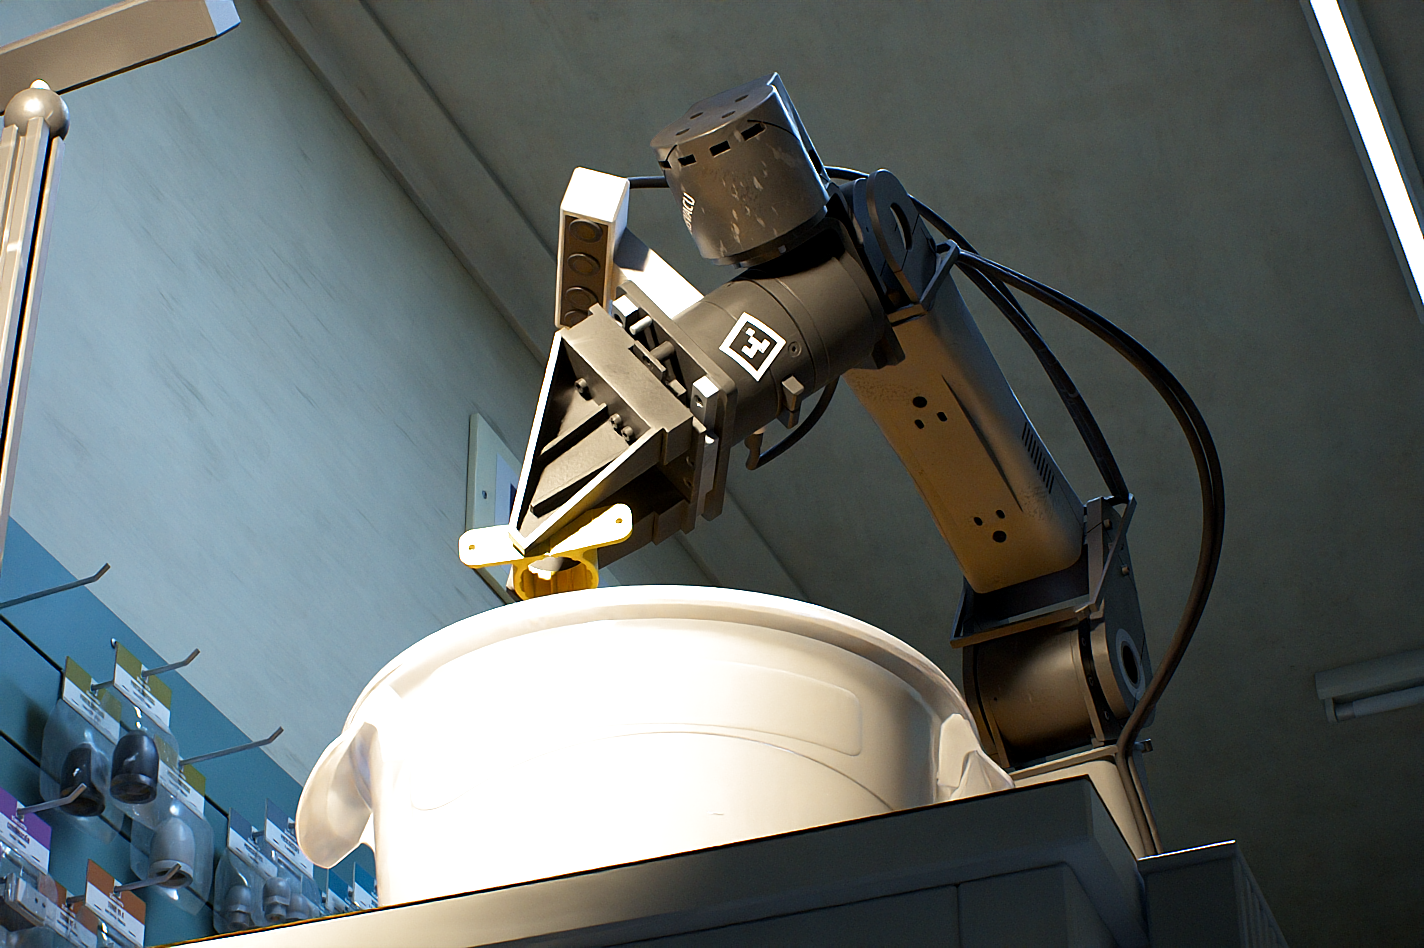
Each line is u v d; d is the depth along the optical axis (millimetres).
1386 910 5261
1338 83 3427
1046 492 1488
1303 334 3887
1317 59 3455
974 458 1471
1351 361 3934
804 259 1336
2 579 2496
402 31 3421
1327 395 3996
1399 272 3779
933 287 1423
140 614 2740
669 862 876
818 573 4348
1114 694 1468
